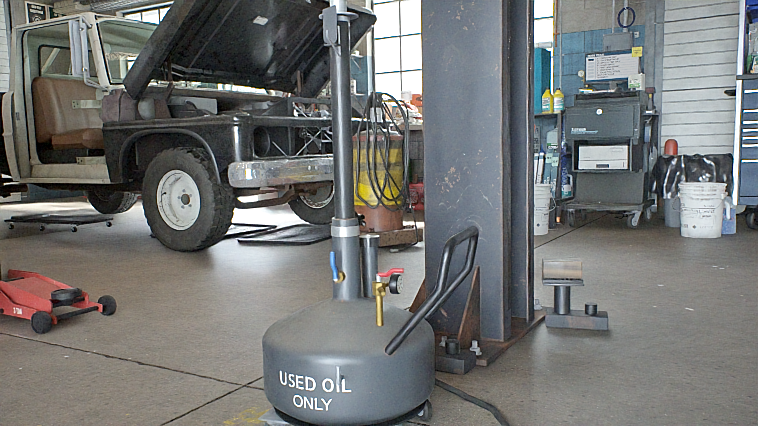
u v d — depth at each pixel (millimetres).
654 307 2773
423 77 2331
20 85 5339
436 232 2369
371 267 1644
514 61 2493
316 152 5454
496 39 2179
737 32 5722
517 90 2499
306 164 4472
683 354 2169
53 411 1833
